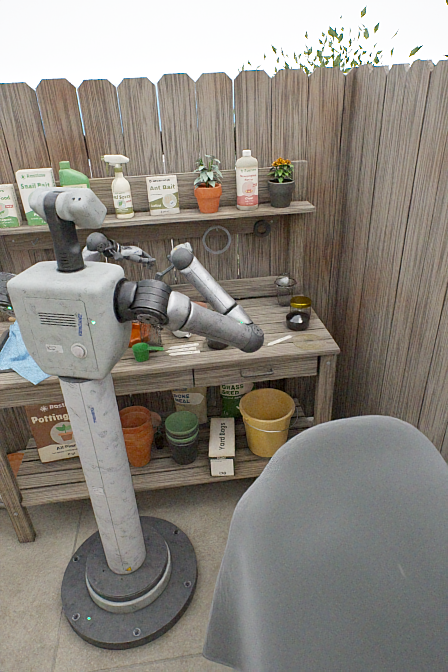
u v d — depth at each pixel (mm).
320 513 909
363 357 2042
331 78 1829
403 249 1595
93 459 1452
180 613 1718
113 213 1971
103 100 1762
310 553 848
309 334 1840
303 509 934
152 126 1828
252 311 2043
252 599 870
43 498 1952
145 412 2064
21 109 1739
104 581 1721
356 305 2058
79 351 1243
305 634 759
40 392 1682
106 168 1746
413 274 1541
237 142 1897
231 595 1098
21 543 2040
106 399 1379
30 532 2014
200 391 2218
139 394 2440
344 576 787
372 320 1906
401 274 1623
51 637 1688
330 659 713
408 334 1615
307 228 2117
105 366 1267
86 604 1742
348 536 843
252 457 2115
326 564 817
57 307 1199
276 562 871
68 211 1163
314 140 1934
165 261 2104
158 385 1736
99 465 1465
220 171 1884
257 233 1984
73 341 1243
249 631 986
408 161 1498
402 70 1482
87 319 1198
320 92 1848
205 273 1448
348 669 691
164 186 1802
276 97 1835
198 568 1903
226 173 1890
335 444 1034
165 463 2103
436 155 1343
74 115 1772
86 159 1852
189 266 1446
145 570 1753
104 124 1802
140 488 1982
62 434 2072
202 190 1787
